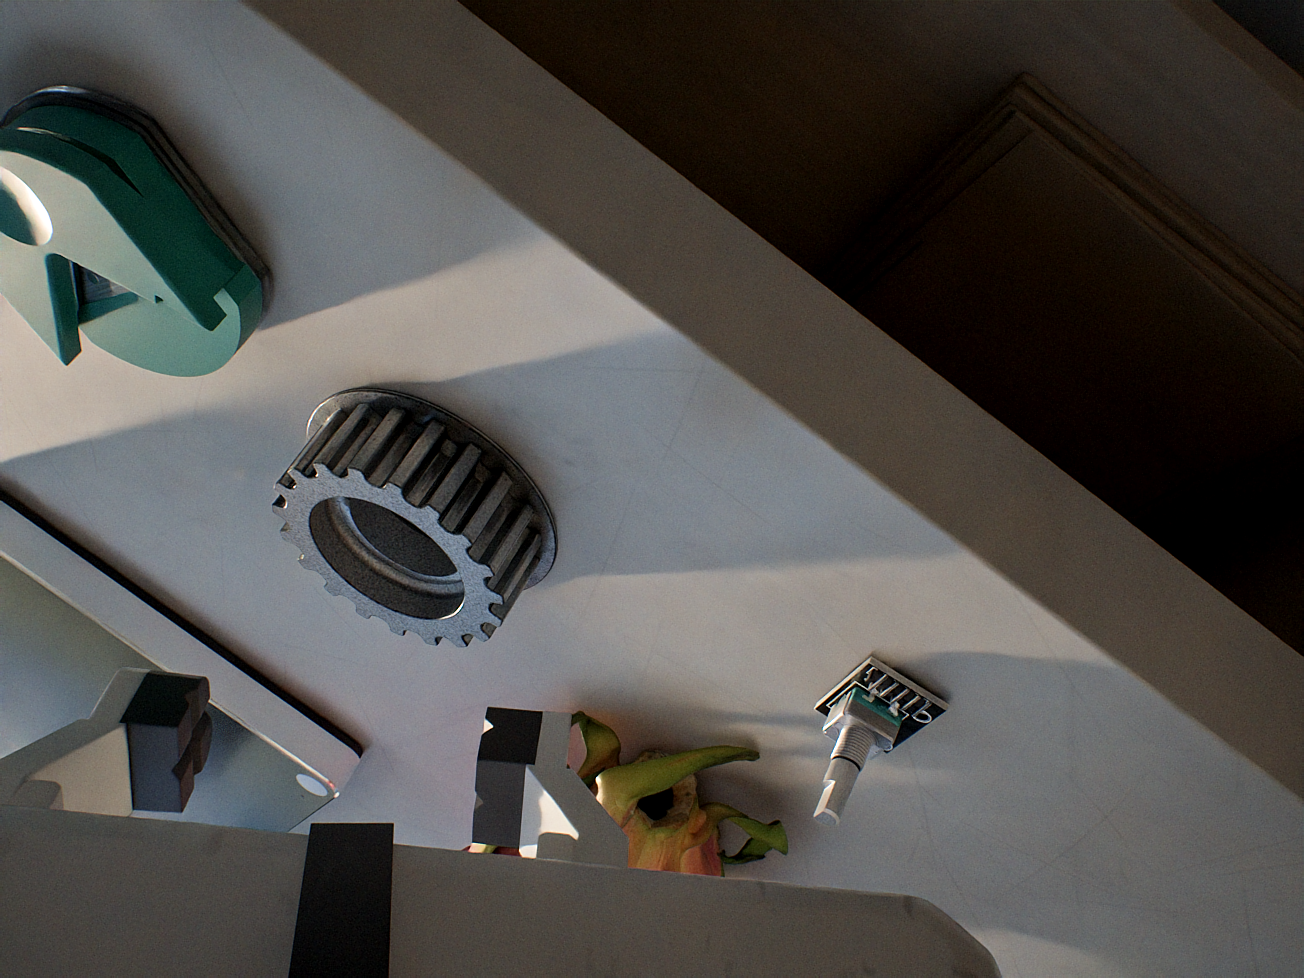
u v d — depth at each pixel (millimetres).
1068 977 362
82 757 232
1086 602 275
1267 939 315
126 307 302
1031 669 283
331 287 289
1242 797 284
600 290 258
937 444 274
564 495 306
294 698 435
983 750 309
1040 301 539
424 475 299
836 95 547
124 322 307
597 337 267
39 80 282
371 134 255
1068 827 316
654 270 261
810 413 263
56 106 278
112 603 418
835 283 583
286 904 195
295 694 433
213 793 473
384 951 180
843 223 588
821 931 200
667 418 275
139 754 242
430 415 303
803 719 329
